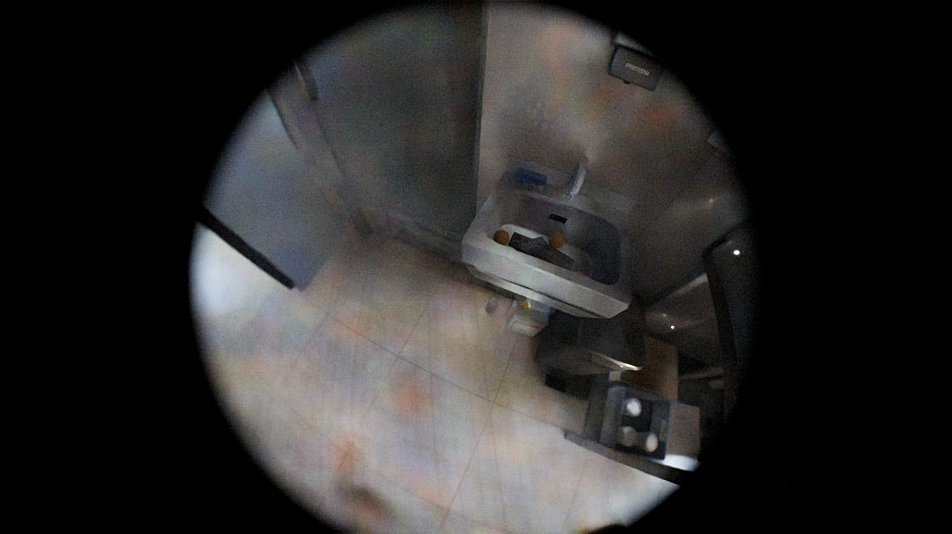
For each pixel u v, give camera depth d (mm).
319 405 893
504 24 276
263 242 839
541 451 855
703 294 587
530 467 815
